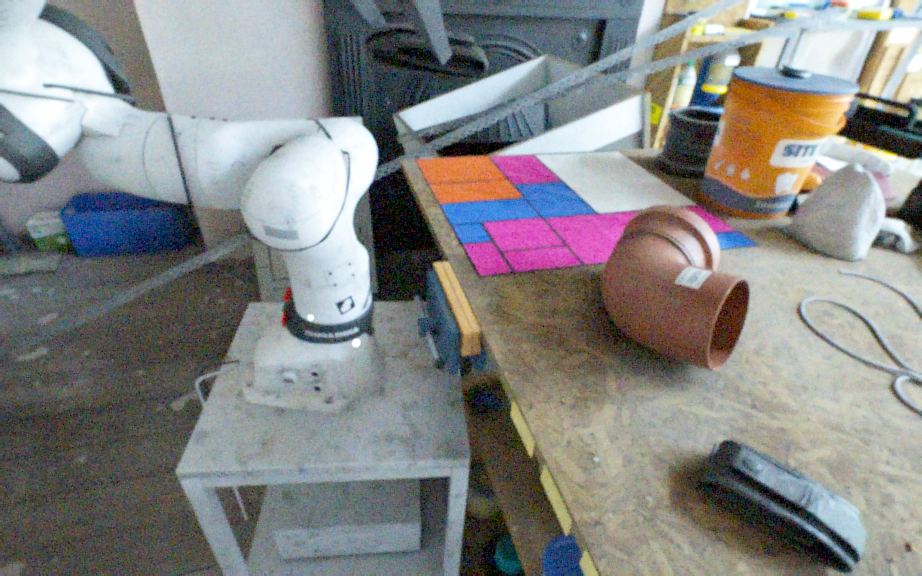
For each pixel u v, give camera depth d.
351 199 0.591
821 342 0.640
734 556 0.402
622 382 0.560
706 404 0.539
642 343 0.583
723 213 0.956
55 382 1.499
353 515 0.873
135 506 1.194
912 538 0.426
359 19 1.646
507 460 0.893
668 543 0.407
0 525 1.147
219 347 1.665
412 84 1.844
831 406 0.547
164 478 1.258
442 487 1.041
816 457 0.488
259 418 0.720
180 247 2.143
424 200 0.925
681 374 0.576
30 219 2.034
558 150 1.322
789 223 0.935
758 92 0.837
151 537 1.135
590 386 0.552
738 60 2.112
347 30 1.650
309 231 0.529
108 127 0.582
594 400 0.535
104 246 2.054
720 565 0.395
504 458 0.897
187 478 0.650
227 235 2.004
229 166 0.594
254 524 1.173
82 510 1.181
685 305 0.521
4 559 1.088
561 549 0.703
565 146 1.324
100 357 1.595
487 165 1.090
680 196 1.011
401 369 0.821
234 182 0.607
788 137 0.844
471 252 0.776
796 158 0.865
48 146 0.539
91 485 1.233
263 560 0.897
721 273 0.533
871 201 0.794
